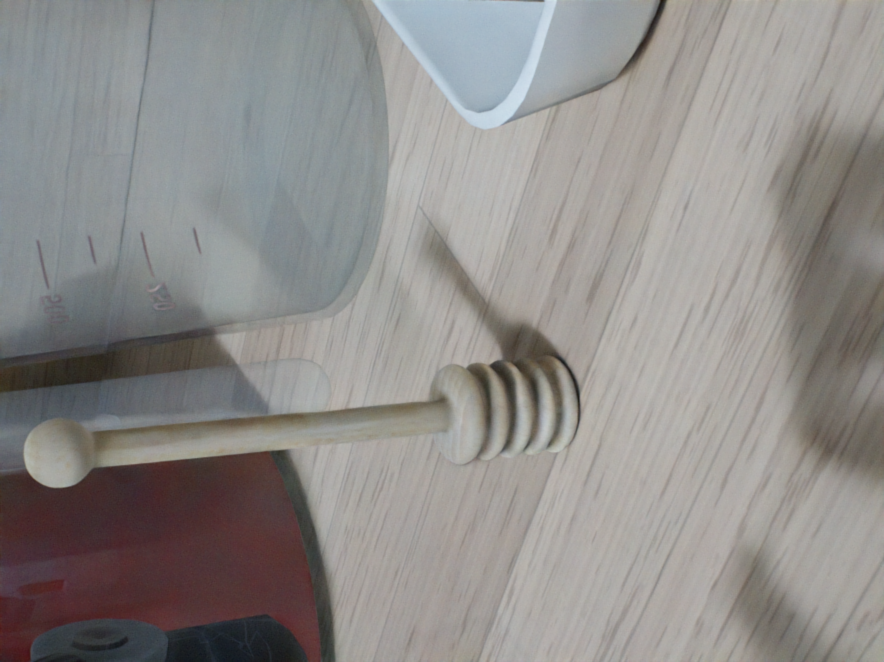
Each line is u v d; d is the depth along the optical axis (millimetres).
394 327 384
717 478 270
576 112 302
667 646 288
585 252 303
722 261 265
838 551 244
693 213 271
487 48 298
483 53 296
